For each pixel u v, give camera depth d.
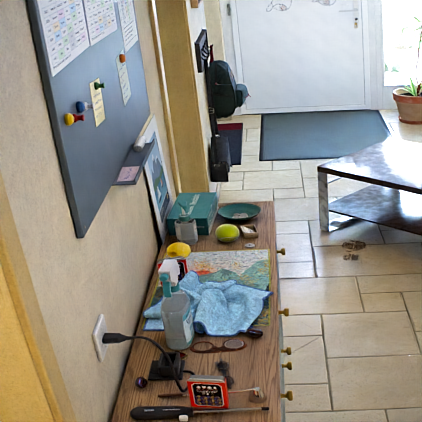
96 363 1.448
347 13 5.664
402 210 3.734
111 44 1.709
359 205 3.835
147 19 2.327
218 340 1.716
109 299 1.602
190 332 1.690
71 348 1.290
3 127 1.039
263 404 1.473
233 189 4.570
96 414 1.410
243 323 1.739
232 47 5.881
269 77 5.983
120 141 1.753
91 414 1.375
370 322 3.022
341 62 5.881
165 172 2.423
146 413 1.441
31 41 1.176
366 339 2.904
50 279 1.208
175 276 1.626
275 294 1.904
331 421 2.438
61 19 1.297
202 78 4.020
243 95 4.204
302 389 2.625
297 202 4.303
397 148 3.907
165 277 1.569
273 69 5.945
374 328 2.976
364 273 3.430
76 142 1.367
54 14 1.255
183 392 1.531
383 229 3.871
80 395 1.316
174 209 2.328
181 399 1.508
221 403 1.453
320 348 2.870
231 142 5.464
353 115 5.947
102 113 1.583
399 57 7.399
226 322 1.776
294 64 5.913
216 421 1.431
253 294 1.832
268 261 2.082
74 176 1.341
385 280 3.350
